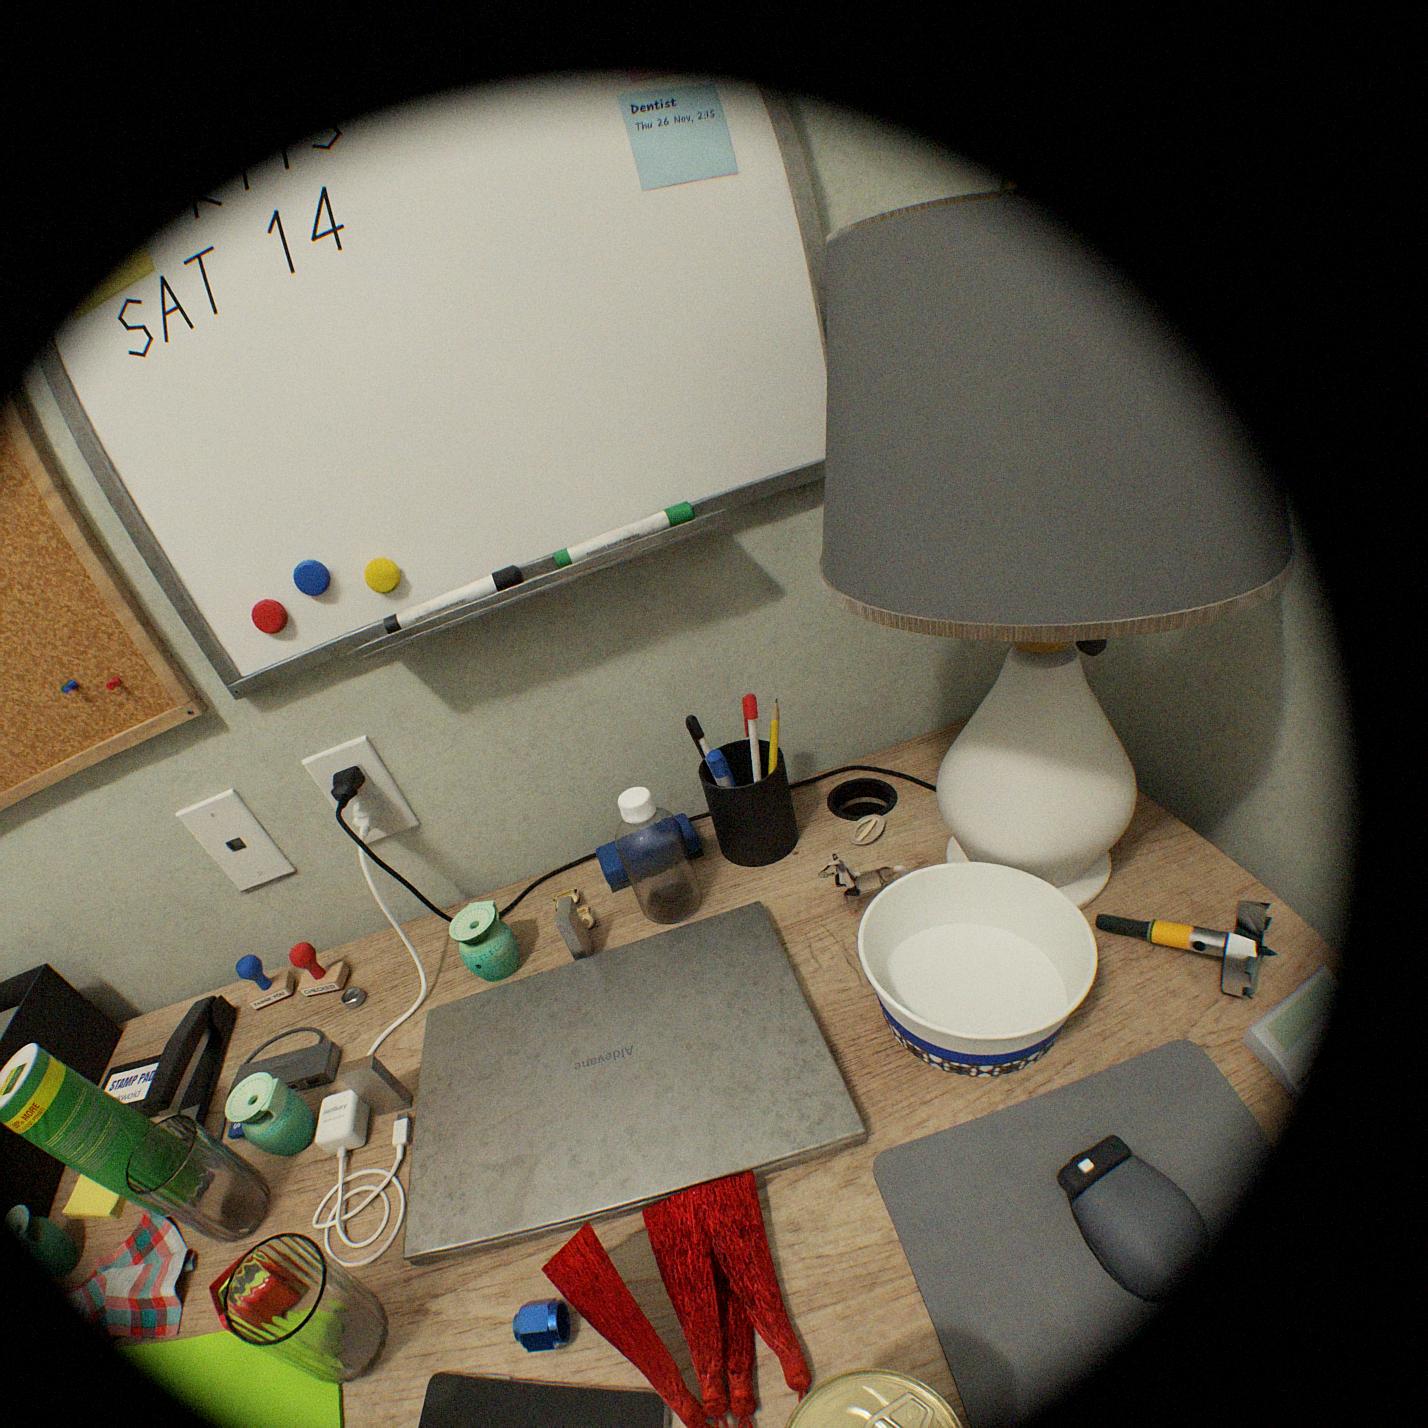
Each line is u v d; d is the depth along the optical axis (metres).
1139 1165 0.306
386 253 0.409
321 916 0.730
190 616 0.515
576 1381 0.335
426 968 0.656
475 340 0.452
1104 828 0.416
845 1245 0.354
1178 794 0.557
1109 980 0.424
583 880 0.690
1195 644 0.481
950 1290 0.314
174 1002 0.763
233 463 0.465
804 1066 0.432
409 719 0.621
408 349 0.447
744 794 0.574
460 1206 0.423
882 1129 0.401
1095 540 0.254
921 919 0.494
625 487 0.530
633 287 0.449
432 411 0.474
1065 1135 0.355
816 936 0.540
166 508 0.472
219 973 0.750
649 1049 0.480
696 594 0.603
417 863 0.713
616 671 0.631
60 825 0.610
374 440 0.477
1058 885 0.470
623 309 0.457
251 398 0.444
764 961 0.511
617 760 0.686
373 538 0.517
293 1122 0.504
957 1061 0.398
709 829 0.693
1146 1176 0.297
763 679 0.664
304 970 0.713
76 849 0.627
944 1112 0.396
